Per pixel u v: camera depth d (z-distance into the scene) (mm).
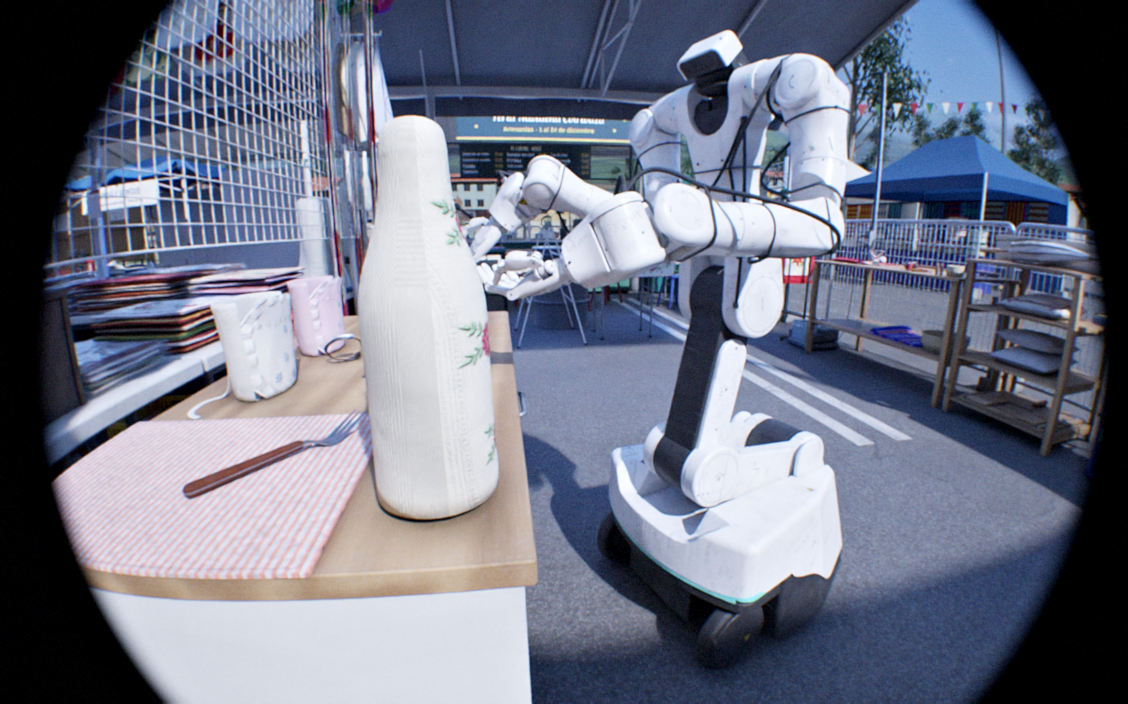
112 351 829
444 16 3391
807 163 756
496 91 4319
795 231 693
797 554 1058
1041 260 2036
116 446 476
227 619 319
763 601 1005
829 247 723
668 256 674
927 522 1574
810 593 1115
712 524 1055
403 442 348
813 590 1122
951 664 979
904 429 2381
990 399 2413
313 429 544
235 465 420
